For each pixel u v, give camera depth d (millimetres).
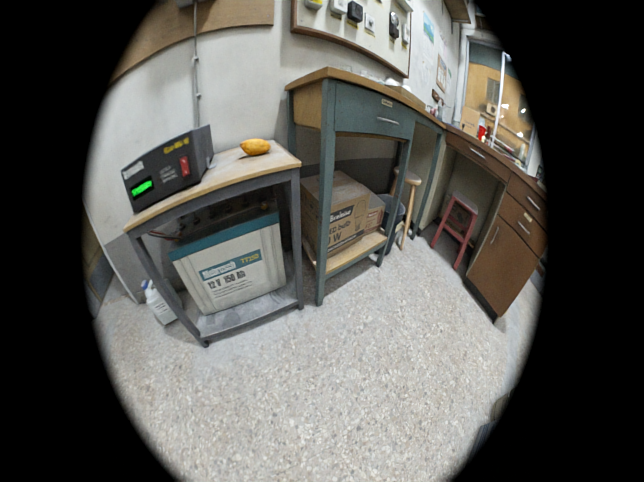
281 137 732
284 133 730
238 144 638
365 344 650
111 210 296
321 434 382
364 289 879
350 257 755
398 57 714
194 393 390
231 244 528
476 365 396
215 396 419
